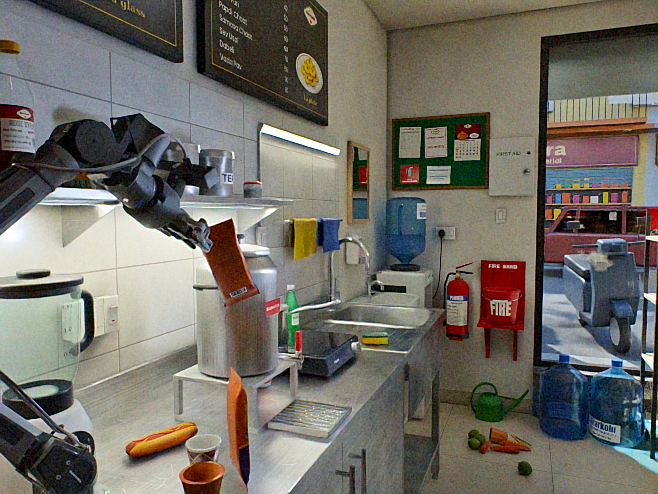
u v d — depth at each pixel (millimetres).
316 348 1514
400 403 1672
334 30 2566
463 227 3402
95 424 1124
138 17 1243
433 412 2487
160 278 1370
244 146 1760
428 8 3134
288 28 2010
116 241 1220
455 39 3346
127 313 1259
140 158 710
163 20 1327
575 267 5656
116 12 1177
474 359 3429
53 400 802
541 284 3250
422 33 3422
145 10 1265
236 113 1707
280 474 905
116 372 1229
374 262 3327
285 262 2077
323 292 2474
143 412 1191
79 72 1110
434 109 3424
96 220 1039
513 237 3290
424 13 3212
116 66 1209
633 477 2521
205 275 1115
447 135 3383
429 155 3434
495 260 3340
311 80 2231
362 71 3007
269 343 1154
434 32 3393
